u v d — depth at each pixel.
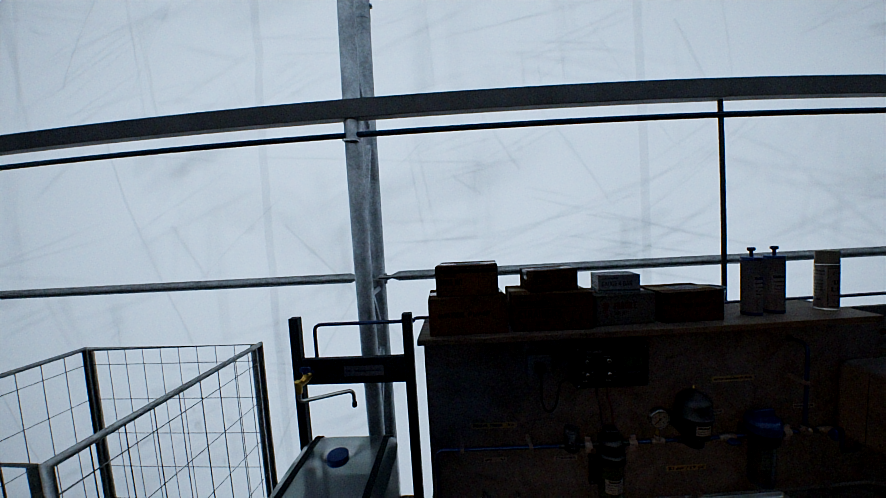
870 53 1.452
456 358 1.143
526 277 1.041
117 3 1.546
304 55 1.535
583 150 1.519
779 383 1.113
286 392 1.631
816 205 1.498
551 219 1.542
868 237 1.499
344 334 1.603
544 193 1.536
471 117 1.526
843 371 1.065
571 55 1.499
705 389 1.122
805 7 1.451
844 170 1.485
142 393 1.659
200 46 1.547
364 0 1.442
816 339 1.100
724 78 1.155
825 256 1.008
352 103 1.202
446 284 1.014
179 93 1.563
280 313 1.608
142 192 1.598
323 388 1.625
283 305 1.606
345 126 1.223
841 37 1.452
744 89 1.155
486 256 1.565
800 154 1.488
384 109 1.200
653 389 1.128
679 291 0.995
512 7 1.496
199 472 1.683
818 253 1.025
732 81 1.155
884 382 0.950
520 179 1.535
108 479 1.267
